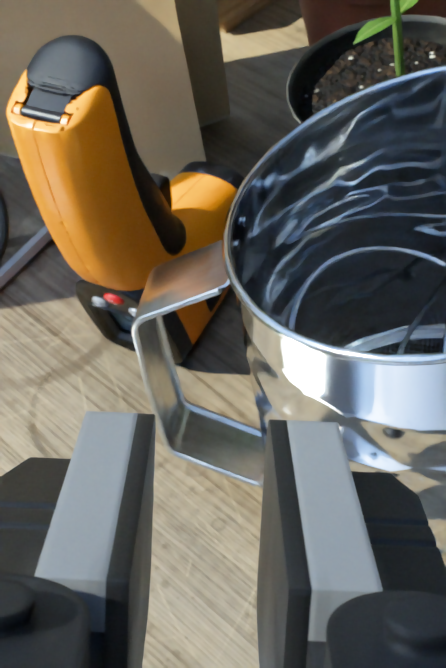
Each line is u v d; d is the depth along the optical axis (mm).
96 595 82
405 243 420
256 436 445
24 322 534
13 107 393
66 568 83
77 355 516
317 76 500
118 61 533
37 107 390
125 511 93
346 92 486
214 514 453
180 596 432
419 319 431
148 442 107
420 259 426
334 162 383
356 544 89
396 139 385
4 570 91
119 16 514
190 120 551
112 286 450
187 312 482
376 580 84
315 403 319
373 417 308
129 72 537
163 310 368
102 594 82
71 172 395
